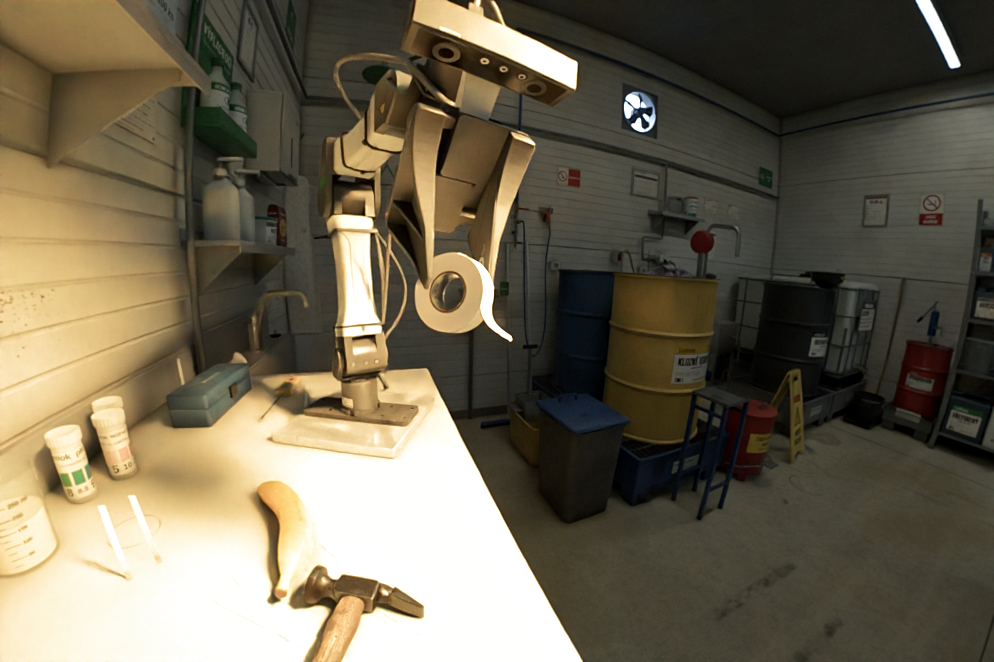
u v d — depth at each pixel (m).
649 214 2.909
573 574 1.240
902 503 1.438
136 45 0.290
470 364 2.534
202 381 0.560
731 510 1.578
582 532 1.474
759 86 2.844
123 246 0.499
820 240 3.179
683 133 2.900
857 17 1.629
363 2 1.808
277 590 0.237
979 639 0.636
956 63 1.553
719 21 2.075
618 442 1.522
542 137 2.427
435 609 0.257
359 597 0.242
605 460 1.517
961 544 1.059
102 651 0.158
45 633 0.150
